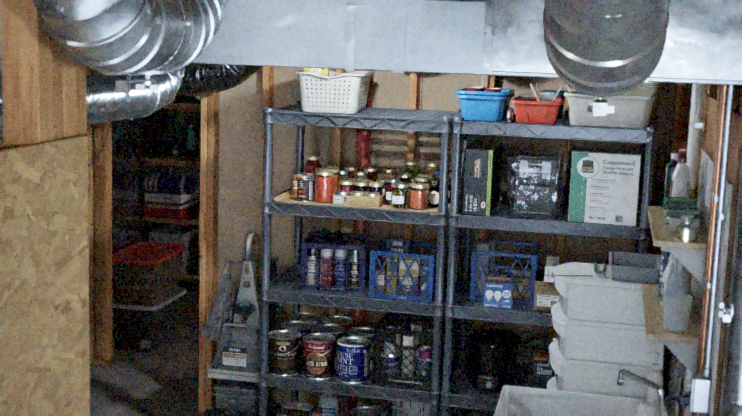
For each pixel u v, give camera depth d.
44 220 1.668
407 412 5.580
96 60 1.559
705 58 2.639
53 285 1.709
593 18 1.304
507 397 4.255
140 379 6.840
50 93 1.685
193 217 7.946
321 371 5.341
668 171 3.936
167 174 8.339
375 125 5.082
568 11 1.318
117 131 7.444
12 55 1.654
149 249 7.622
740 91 3.408
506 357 5.240
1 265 1.558
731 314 2.971
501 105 4.975
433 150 5.847
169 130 8.320
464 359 5.732
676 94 5.443
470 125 4.984
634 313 4.171
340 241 5.419
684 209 3.521
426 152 5.857
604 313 4.196
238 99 6.046
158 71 1.727
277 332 5.477
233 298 6.231
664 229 3.567
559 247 5.686
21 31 1.644
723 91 3.131
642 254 4.429
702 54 2.639
